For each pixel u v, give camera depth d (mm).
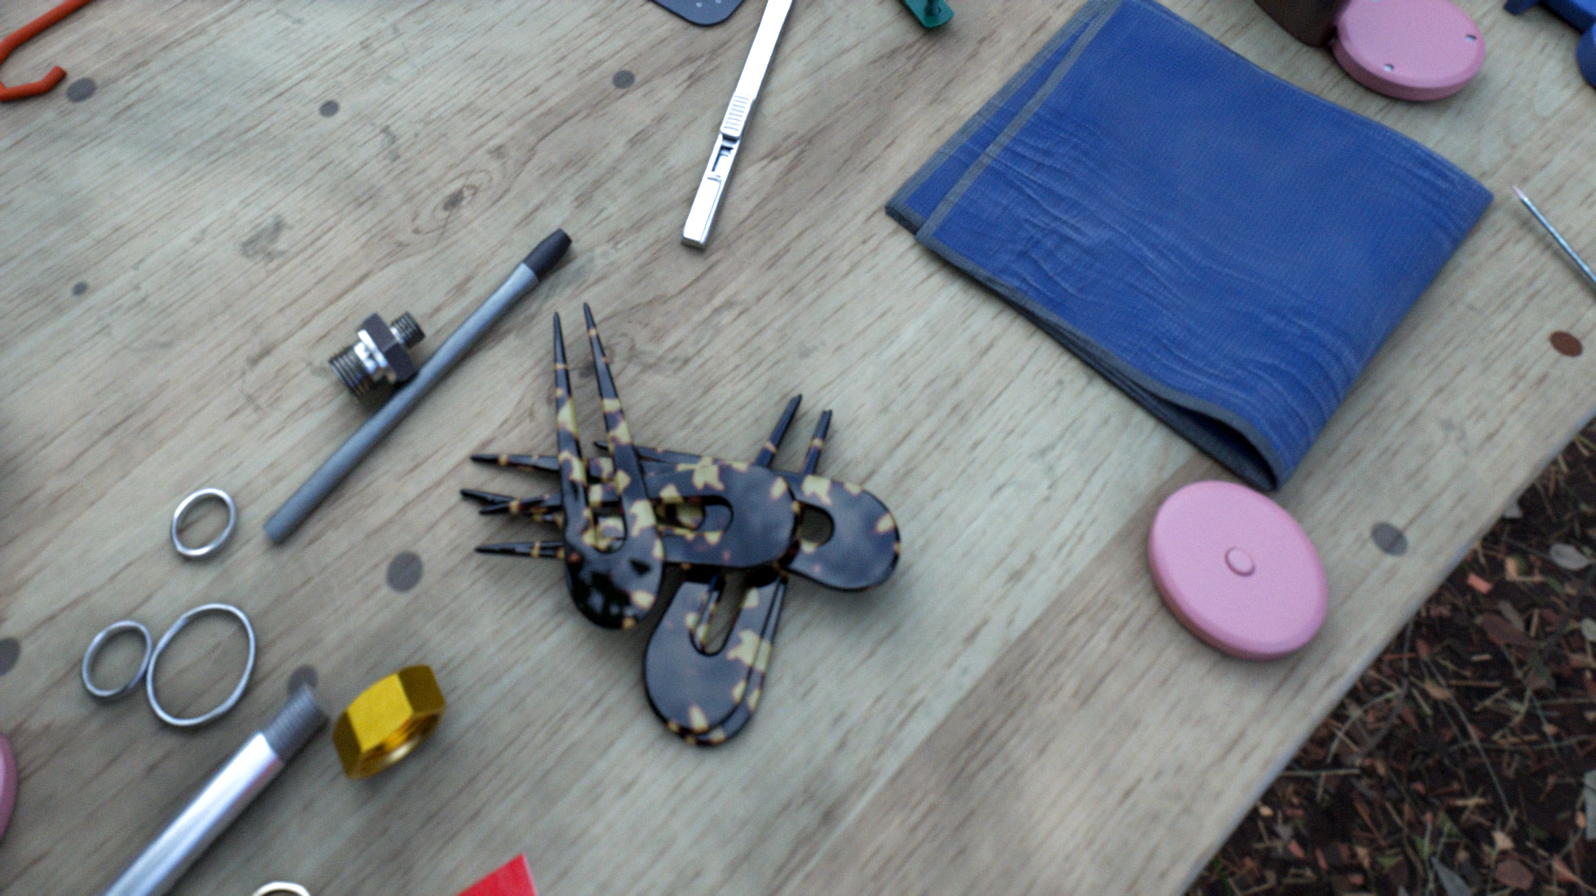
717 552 456
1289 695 441
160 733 460
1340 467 479
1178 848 421
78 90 617
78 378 535
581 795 438
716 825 431
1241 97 561
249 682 466
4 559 498
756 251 541
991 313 518
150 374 533
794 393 506
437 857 433
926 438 493
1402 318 502
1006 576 465
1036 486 481
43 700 470
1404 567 460
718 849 427
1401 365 498
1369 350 490
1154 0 597
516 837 434
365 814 441
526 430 506
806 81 588
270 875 435
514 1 628
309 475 504
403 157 581
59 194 585
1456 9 568
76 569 493
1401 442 483
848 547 457
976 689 446
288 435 513
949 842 424
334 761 450
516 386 516
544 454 500
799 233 544
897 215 542
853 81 586
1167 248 523
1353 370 485
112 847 444
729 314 526
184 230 569
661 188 562
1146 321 505
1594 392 490
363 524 491
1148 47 576
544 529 485
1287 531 456
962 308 520
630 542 460
